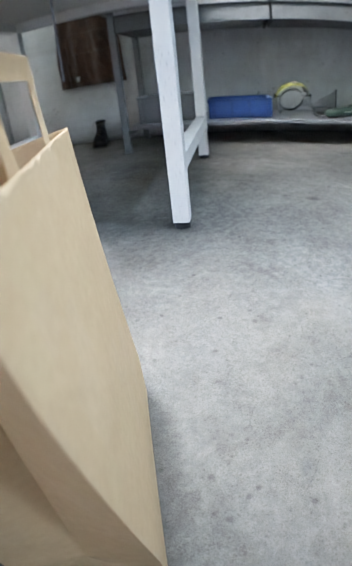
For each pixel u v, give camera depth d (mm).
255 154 1824
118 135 2645
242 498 403
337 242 928
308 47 2078
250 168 1593
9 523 239
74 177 336
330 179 1393
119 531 238
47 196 231
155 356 636
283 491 403
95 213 1276
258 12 1548
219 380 574
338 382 539
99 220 1212
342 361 575
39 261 190
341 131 2350
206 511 393
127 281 858
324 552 329
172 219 1152
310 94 2074
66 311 218
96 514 226
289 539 350
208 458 457
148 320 725
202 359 619
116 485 227
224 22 1705
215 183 1436
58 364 183
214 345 645
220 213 1159
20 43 1565
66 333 208
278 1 1497
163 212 1212
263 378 567
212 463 450
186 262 908
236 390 553
